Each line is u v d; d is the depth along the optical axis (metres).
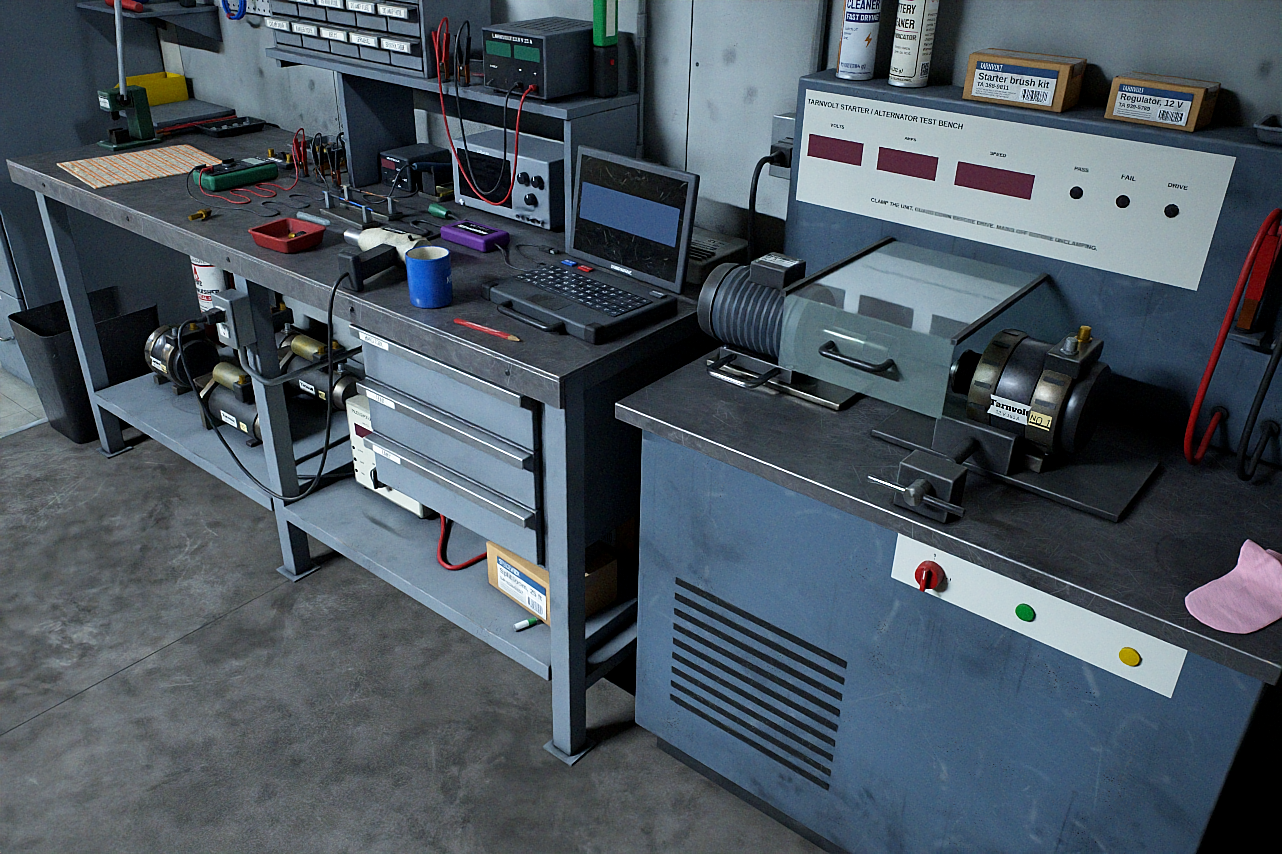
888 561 1.582
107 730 2.222
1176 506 1.497
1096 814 1.510
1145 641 1.363
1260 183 1.476
